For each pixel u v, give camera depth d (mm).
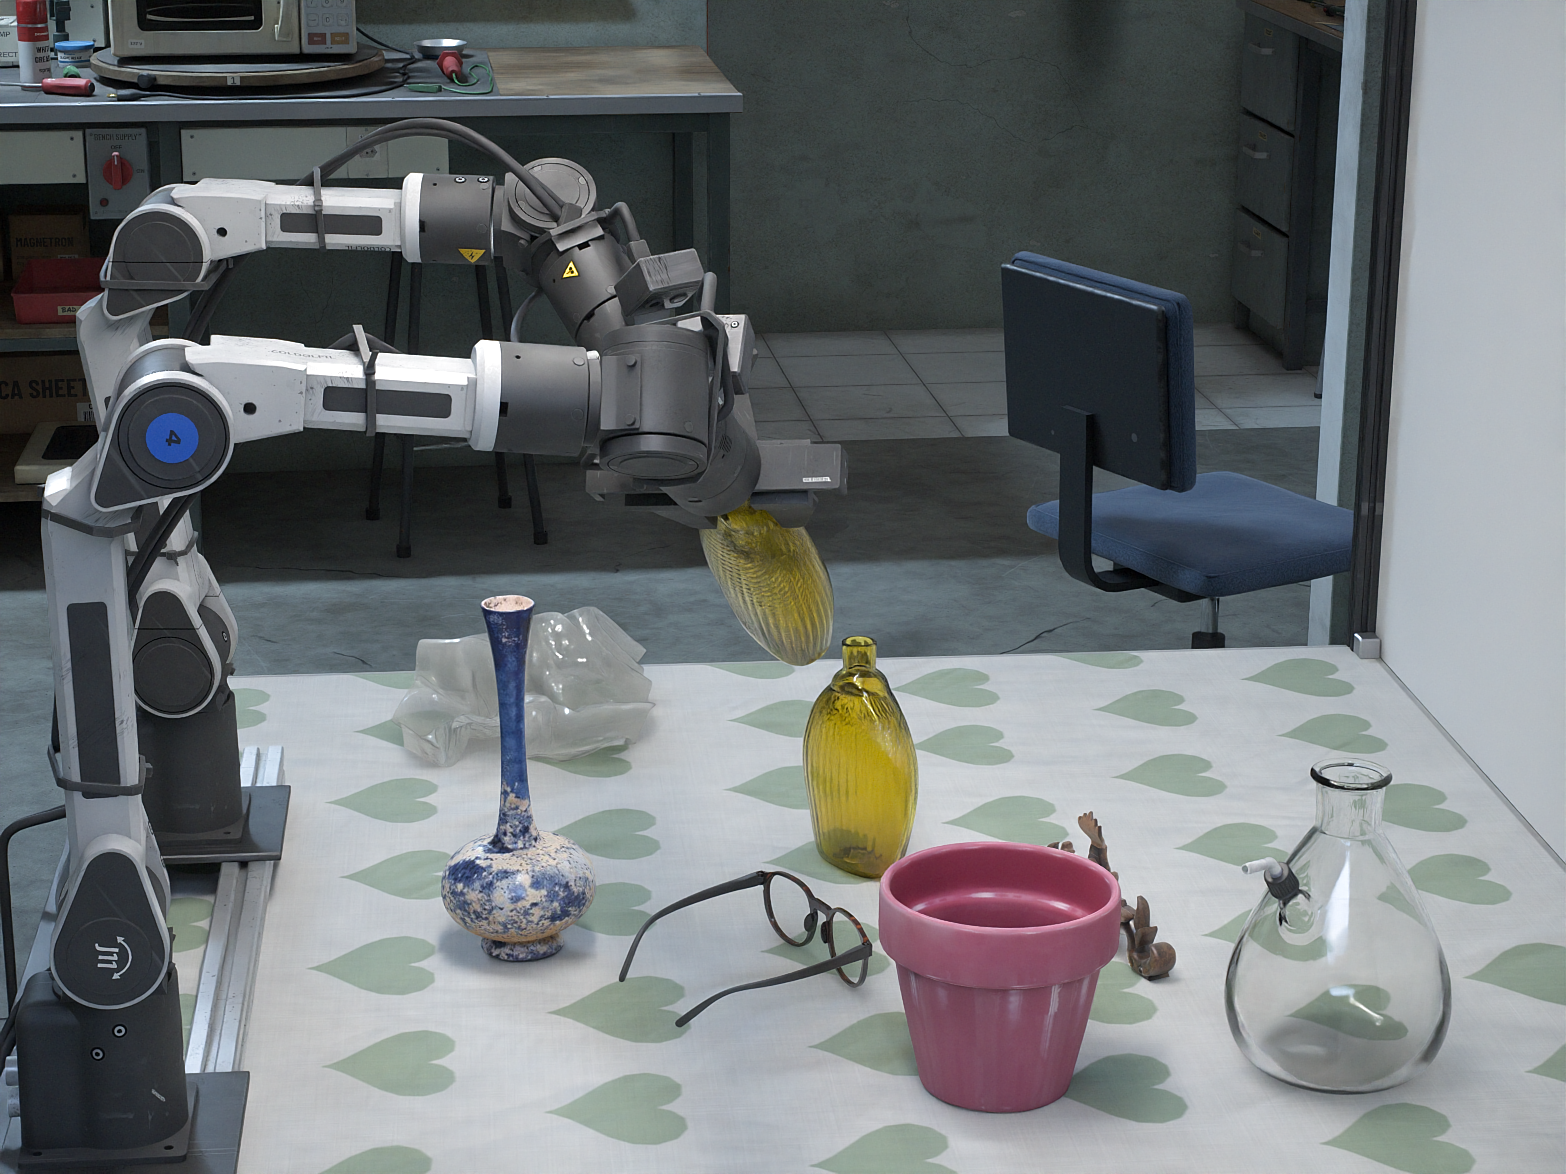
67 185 6377
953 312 7972
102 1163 1661
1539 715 2215
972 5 7743
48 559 1580
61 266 6071
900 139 7820
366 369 1581
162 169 5677
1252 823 2241
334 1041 1891
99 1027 1650
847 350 7741
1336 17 7285
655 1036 1899
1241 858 2177
